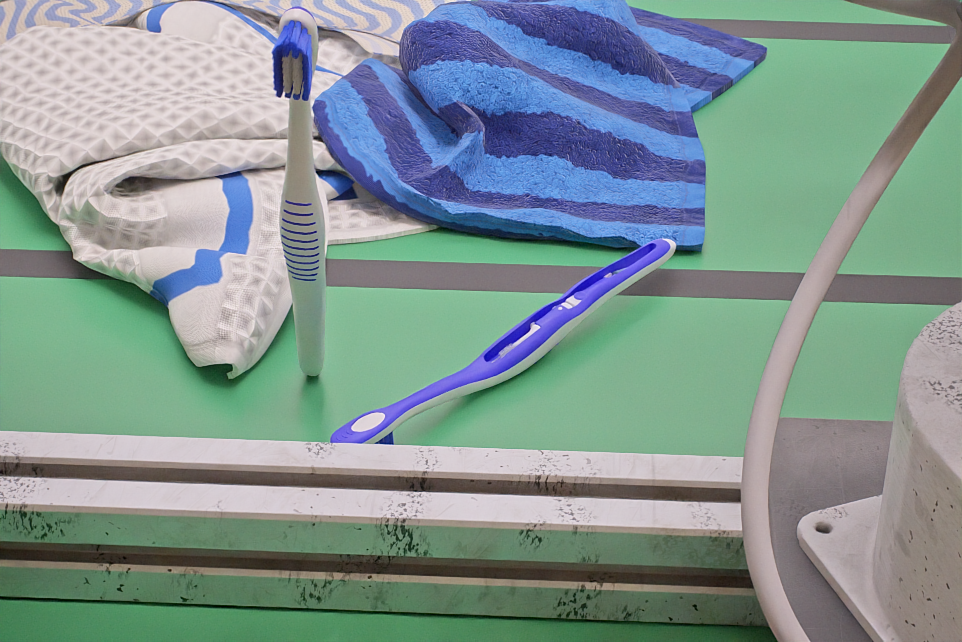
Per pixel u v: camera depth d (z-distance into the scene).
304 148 0.625
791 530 0.591
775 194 0.851
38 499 0.613
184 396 0.727
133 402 0.724
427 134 0.861
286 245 0.659
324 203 0.813
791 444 0.627
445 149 0.855
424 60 0.848
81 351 0.751
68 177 0.827
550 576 0.619
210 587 0.625
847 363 0.745
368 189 0.823
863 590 0.561
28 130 0.826
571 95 0.869
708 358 0.747
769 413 0.427
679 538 0.602
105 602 0.632
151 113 0.819
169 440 0.638
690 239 0.805
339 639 0.618
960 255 0.810
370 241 0.819
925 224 0.830
